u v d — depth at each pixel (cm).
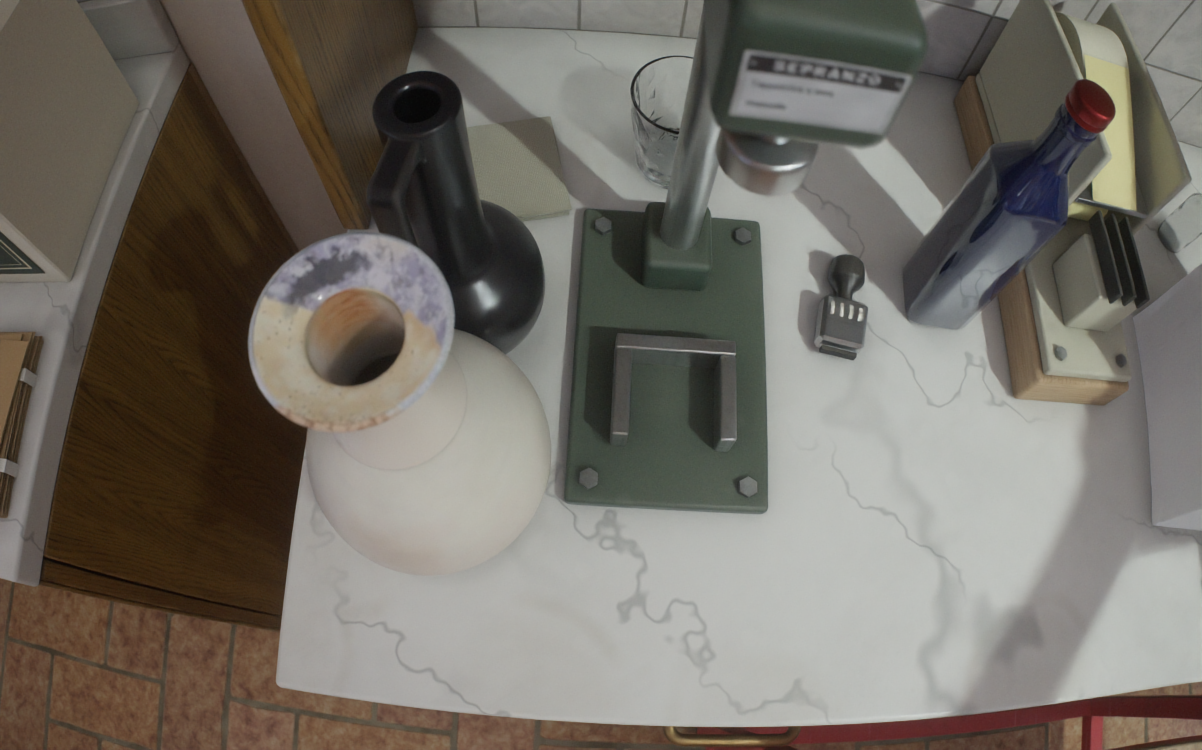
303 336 30.3
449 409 36.6
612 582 53.4
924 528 54.9
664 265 56.3
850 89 20.1
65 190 58.4
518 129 65.7
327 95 49.2
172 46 70.8
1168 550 53.8
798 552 54.3
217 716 129.7
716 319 59.1
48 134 54.1
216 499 93.9
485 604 52.8
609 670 51.3
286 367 29.3
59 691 128.7
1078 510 55.2
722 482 54.6
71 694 128.7
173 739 127.3
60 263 59.2
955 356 59.9
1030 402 58.5
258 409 107.1
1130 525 54.7
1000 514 55.2
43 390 57.7
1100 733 115.7
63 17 52.4
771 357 59.5
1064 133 38.3
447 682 50.8
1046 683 50.3
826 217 64.2
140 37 68.5
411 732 130.6
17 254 55.7
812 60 19.3
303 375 29.4
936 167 66.7
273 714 130.6
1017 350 57.9
